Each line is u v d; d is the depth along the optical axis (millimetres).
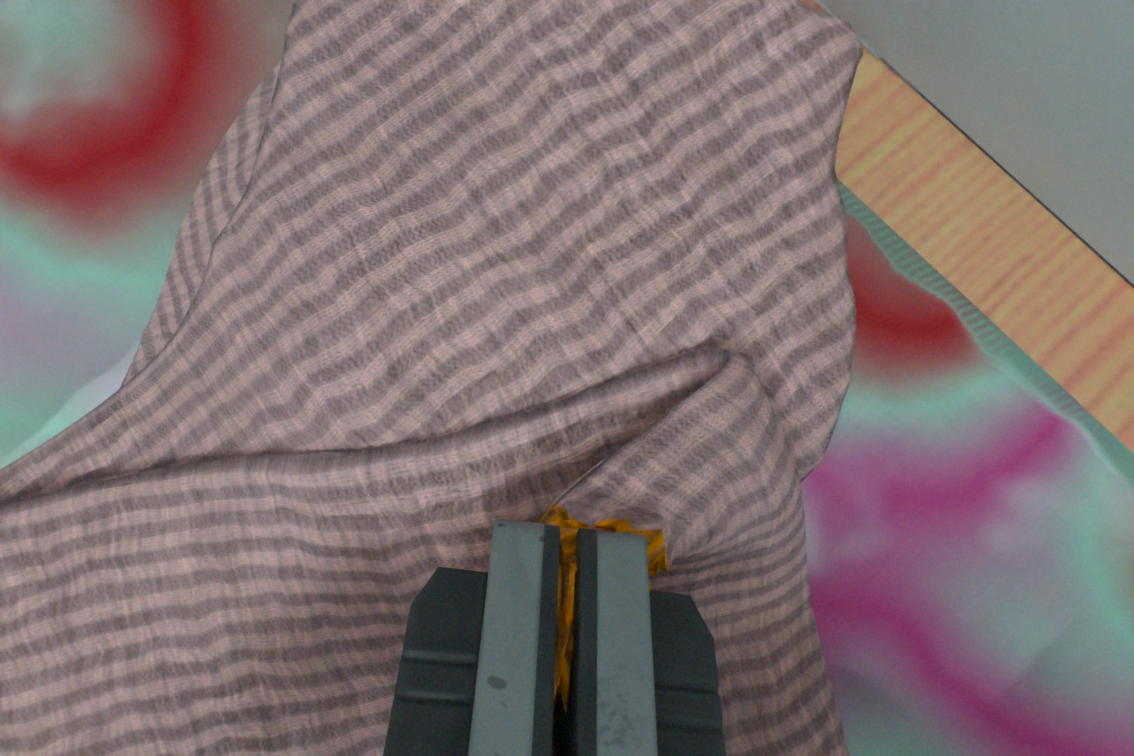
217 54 183
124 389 165
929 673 165
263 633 154
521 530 100
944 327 173
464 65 142
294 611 151
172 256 165
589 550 99
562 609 99
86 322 177
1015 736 163
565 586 100
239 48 183
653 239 139
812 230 140
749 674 144
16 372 176
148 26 185
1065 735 163
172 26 184
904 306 174
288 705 155
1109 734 163
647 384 133
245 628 154
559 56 140
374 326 137
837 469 170
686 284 139
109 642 155
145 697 156
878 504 169
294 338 140
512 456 133
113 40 184
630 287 138
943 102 176
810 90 136
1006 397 171
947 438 170
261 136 156
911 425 171
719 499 119
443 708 88
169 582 155
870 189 178
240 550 151
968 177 178
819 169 139
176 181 180
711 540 120
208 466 151
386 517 138
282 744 156
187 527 153
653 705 86
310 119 144
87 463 166
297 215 142
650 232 139
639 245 138
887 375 172
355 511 139
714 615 139
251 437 150
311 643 153
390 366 137
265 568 150
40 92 183
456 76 142
